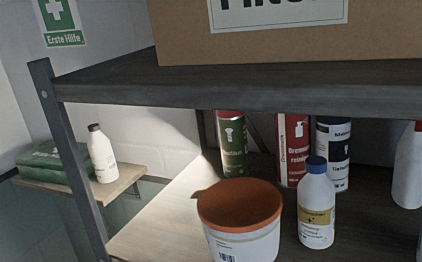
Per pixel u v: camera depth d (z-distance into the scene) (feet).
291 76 1.077
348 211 2.006
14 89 4.337
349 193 2.168
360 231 1.839
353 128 2.506
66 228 5.286
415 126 1.739
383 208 1.991
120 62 1.770
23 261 4.701
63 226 5.260
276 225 1.619
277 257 1.741
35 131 4.525
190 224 2.082
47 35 3.602
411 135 1.838
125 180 3.500
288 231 1.912
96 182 3.540
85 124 3.964
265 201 1.663
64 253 5.319
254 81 1.078
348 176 2.350
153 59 1.725
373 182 2.246
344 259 1.673
